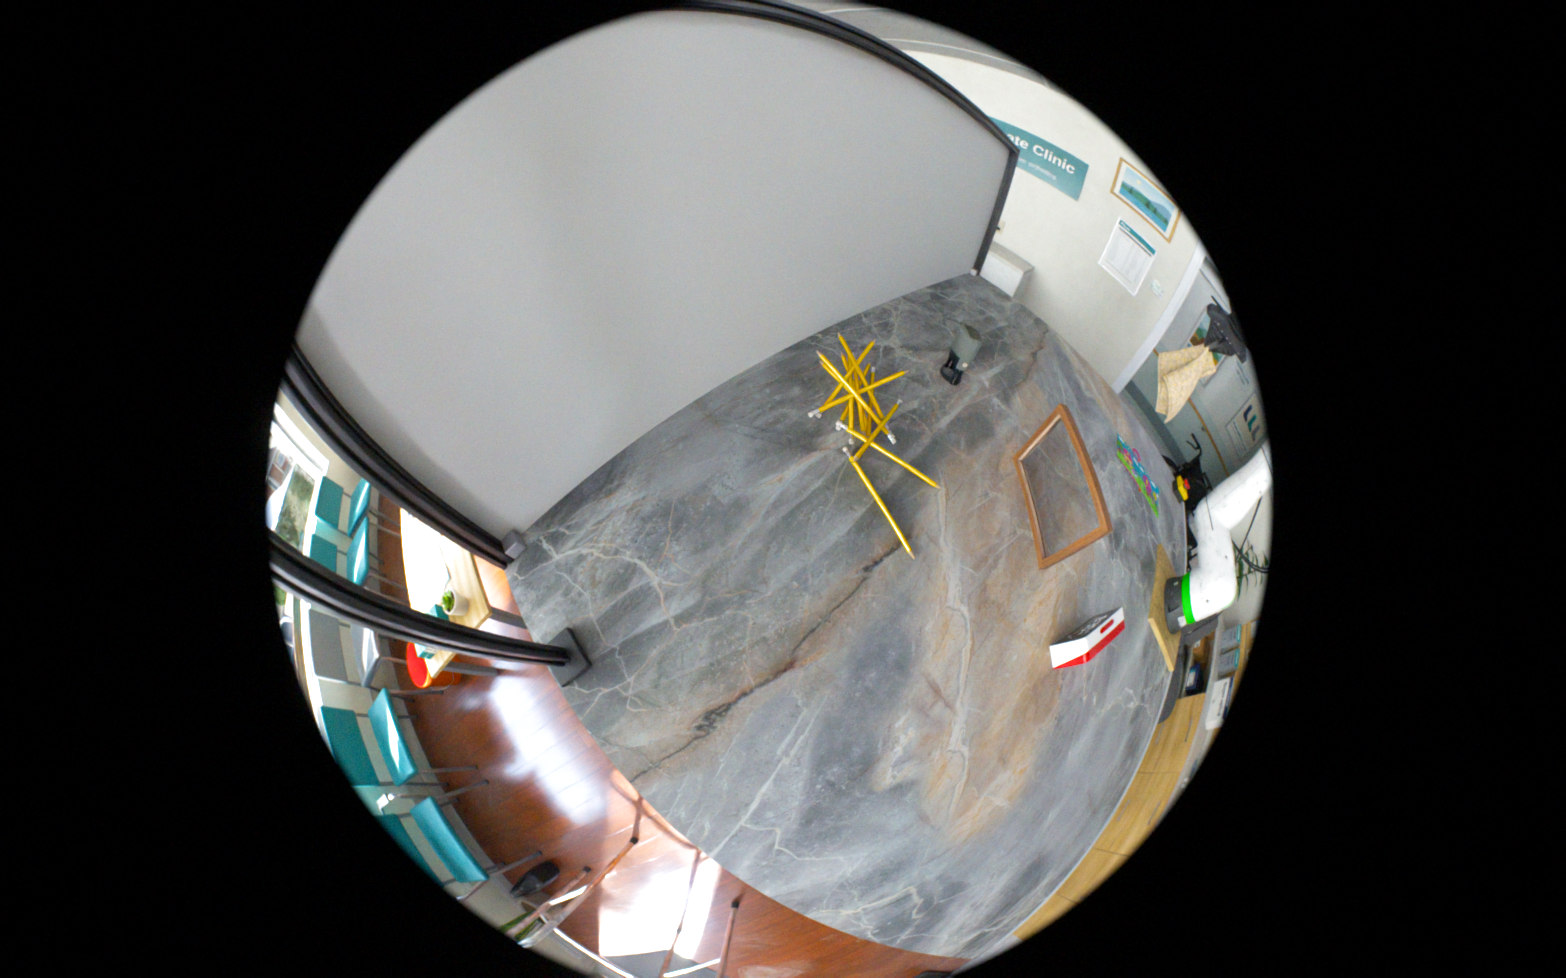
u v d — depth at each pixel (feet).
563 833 2.245
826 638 1.233
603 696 1.088
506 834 1.879
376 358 0.345
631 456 1.585
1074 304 3.980
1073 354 2.401
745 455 1.590
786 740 1.048
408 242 0.219
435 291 0.417
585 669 1.112
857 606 1.289
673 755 1.000
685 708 1.096
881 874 0.688
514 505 1.241
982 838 0.702
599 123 0.359
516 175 0.345
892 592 1.312
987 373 1.977
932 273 2.409
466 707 2.928
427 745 2.252
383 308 0.278
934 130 0.878
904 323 2.164
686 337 1.374
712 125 0.564
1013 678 1.101
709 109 0.492
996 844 0.655
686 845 2.482
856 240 1.524
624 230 0.772
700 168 0.717
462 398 0.739
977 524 1.449
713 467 1.559
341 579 0.184
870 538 1.417
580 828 2.368
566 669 1.088
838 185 1.096
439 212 0.240
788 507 1.476
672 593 1.301
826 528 1.436
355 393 0.318
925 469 1.579
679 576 1.333
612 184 0.592
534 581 1.284
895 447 1.631
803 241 1.323
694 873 2.225
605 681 1.118
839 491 1.514
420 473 0.718
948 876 0.607
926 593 1.307
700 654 1.197
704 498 1.489
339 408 0.263
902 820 0.839
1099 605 1.209
